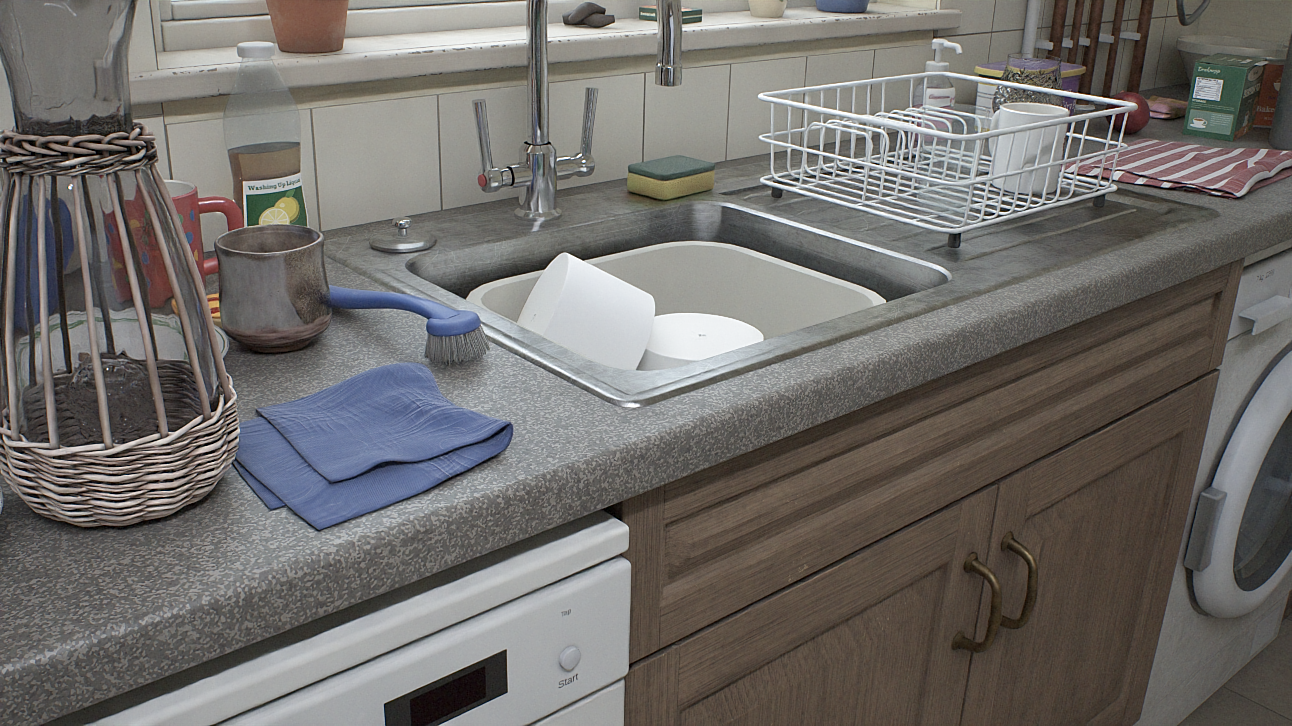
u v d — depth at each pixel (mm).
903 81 1813
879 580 1092
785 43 1630
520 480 744
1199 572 1680
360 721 700
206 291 1064
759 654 1000
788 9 1752
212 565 643
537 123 1268
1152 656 1648
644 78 1475
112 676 592
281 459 752
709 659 956
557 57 1358
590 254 1316
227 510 699
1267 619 2049
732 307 1341
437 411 803
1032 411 1203
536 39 1235
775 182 1431
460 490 729
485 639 747
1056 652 1420
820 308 1244
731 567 940
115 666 591
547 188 1289
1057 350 1185
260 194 1101
